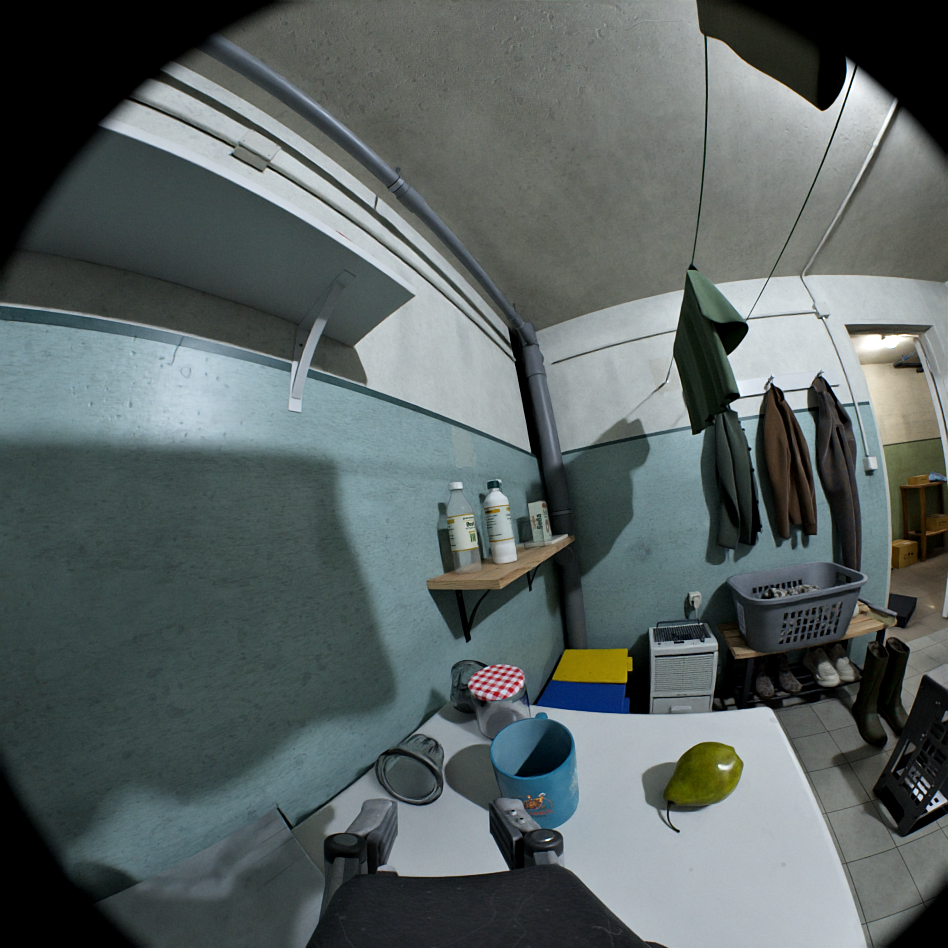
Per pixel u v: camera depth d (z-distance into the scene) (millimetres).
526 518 1188
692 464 1154
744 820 110
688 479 1170
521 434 1291
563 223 698
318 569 369
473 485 834
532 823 56
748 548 1046
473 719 380
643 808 171
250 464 283
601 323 1277
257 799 168
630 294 1124
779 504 903
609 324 1258
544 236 763
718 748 170
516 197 574
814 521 781
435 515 655
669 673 1004
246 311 248
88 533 85
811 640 648
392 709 431
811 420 827
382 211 499
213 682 189
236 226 123
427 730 356
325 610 366
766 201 376
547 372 1452
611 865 119
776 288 776
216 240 122
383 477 520
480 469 886
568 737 222
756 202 401
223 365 233
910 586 832
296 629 315
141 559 142
